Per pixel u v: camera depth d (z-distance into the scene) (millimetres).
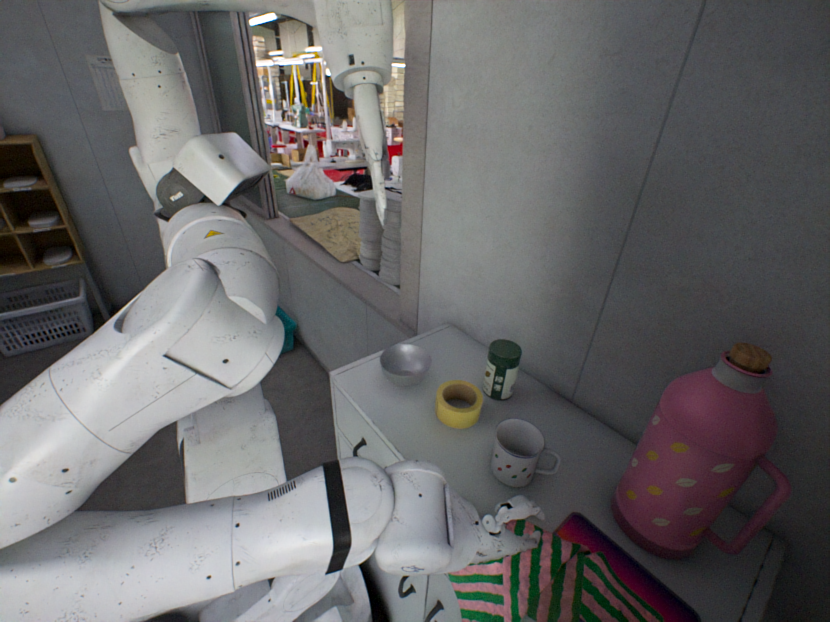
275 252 2455
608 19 624
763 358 459
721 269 600
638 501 595
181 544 315
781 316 559
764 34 492
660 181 631
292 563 340
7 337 2451
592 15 641
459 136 948
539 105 760
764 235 548
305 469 1726
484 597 601
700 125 569
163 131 590
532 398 909
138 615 304
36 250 2417
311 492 362
